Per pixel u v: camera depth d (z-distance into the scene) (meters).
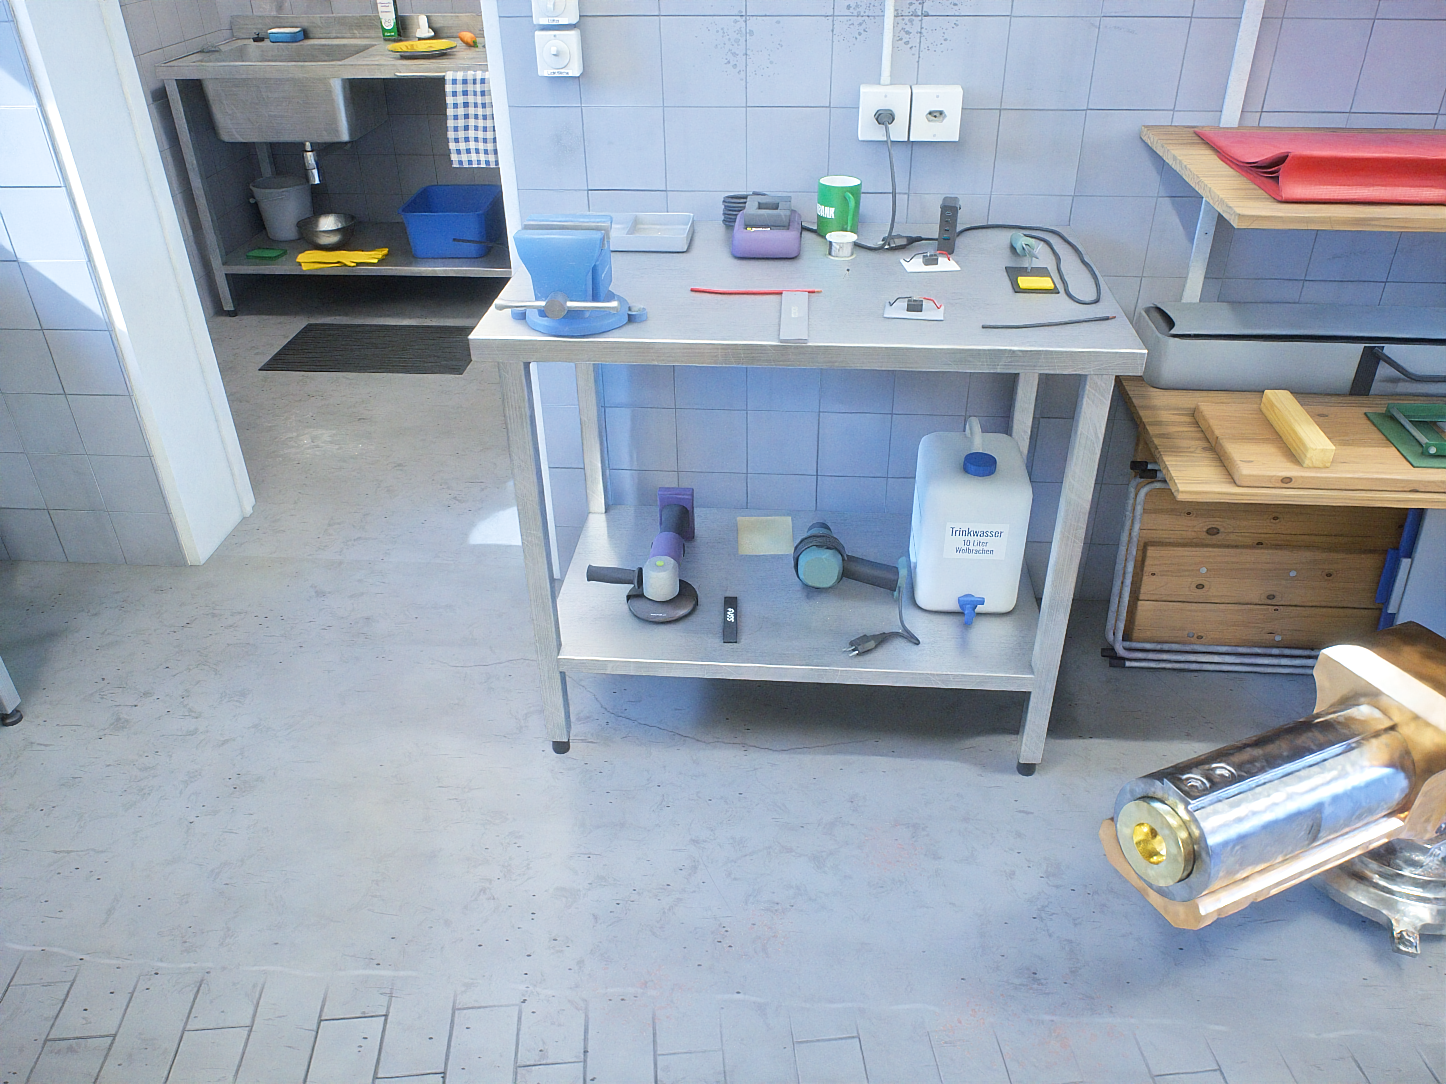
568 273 1.531
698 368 2.281
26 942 1.749
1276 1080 1.533
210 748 2.127
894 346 1.576
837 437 2.341
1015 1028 1.608
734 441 2.366
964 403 2.276
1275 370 1.961
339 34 4.050
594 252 1.519
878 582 2.080
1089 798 1.993
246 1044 1.597
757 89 1.979
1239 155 1.718
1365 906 1.721
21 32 2.031
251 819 1.970
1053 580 1.802
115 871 1.871
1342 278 2.076
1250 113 1.934
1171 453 1.796
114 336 2.351
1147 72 1.912
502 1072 1.558
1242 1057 1.563
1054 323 1.629
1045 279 1.766
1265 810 1.447
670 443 2.380
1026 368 1.577
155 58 3.686
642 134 2.037
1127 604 2.250
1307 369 1.955
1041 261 1.879
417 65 3.533
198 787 2.039
